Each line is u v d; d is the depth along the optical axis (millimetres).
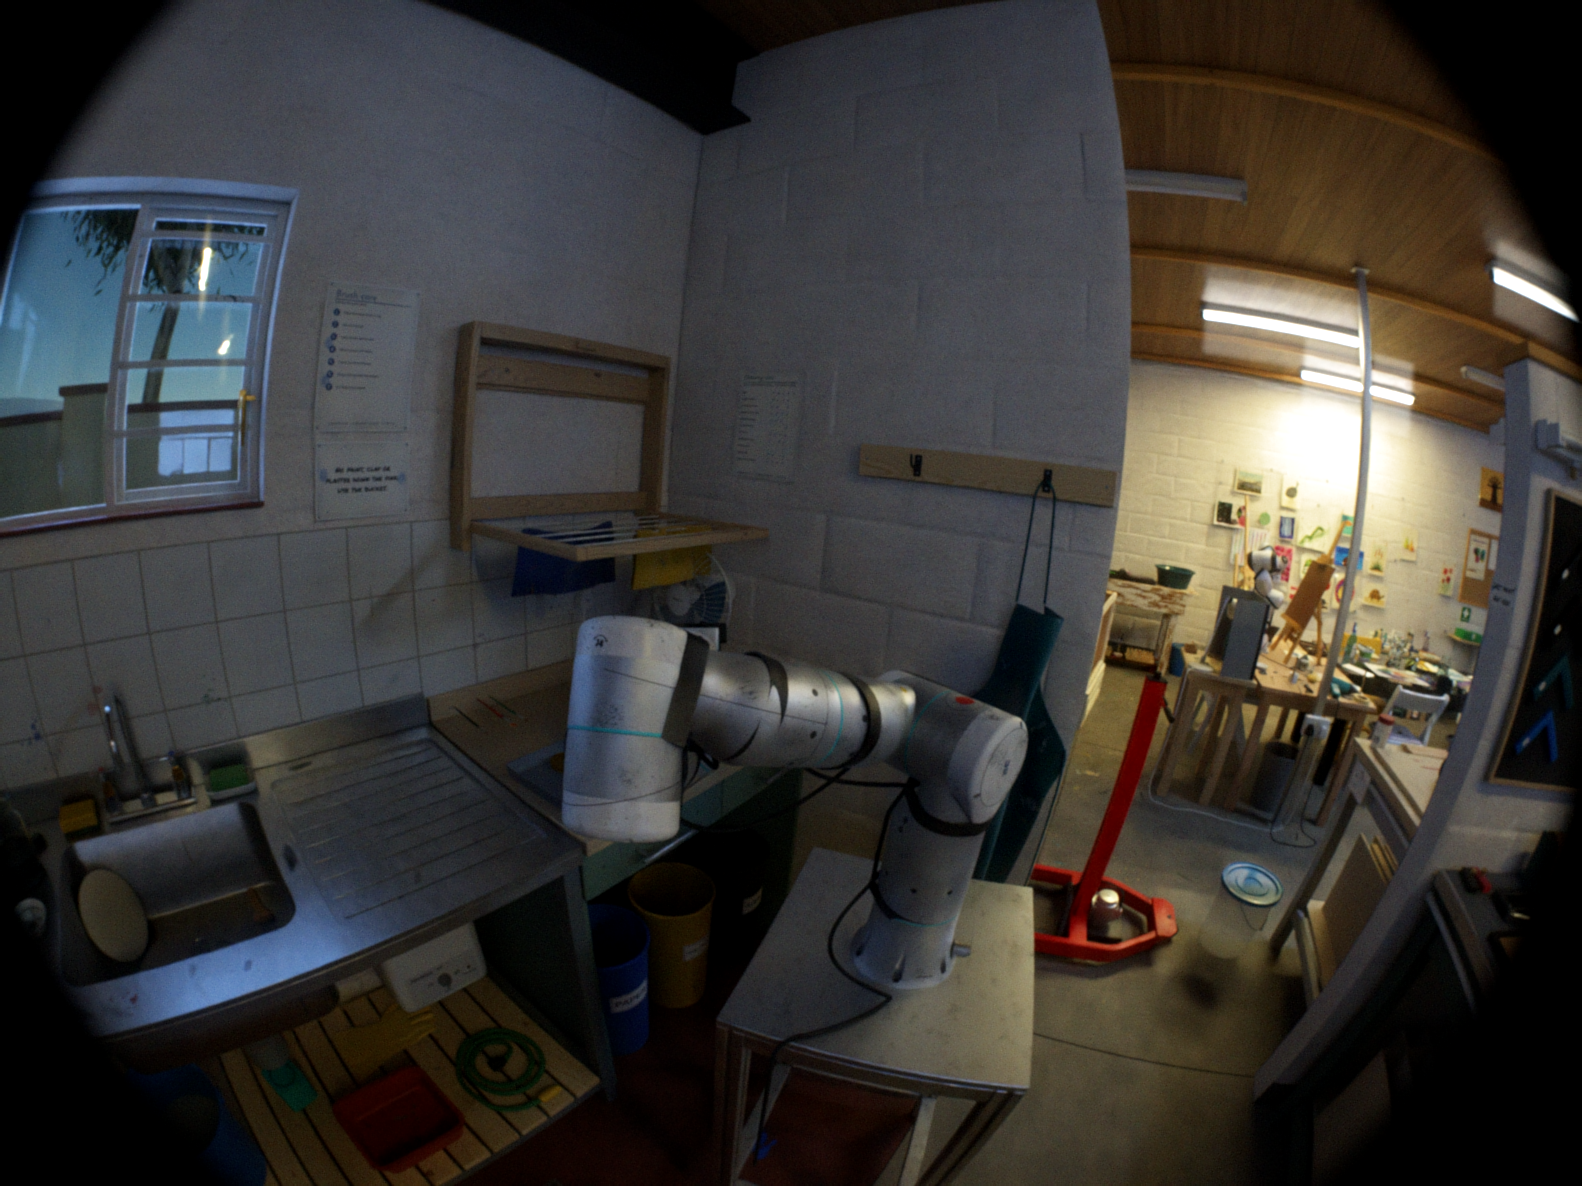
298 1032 776
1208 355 3958
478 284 1122
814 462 1487
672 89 1277
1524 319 895
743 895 1519
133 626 595
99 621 529
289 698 897
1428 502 3106
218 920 591
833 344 1417
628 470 1634
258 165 611
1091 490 1105
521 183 1128
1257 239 1837
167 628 660
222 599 761
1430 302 1440
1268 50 732
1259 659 2654
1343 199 1194
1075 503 1145
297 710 913
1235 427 4299
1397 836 850
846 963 716
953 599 1325
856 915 822
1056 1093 1019
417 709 1151
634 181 1402
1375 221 1187
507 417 1277
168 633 662
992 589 1270
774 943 752
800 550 1542
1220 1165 588
